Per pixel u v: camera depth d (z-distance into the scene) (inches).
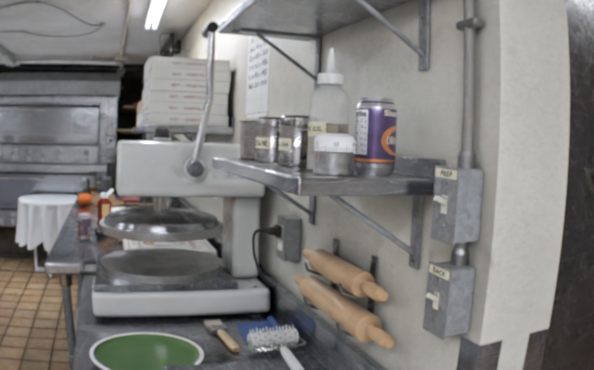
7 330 121.60
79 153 204.87
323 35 49.77
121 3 104.73
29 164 195.74
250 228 63.69
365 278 38.19
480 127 28.43
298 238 54.59
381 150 32.09
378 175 32.47
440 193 28.91
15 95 192.66
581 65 37.36
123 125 262.32
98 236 96.05
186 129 80.38
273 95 64.27
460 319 28.34
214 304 57.72
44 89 192.02
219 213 93.07
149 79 82.56
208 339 51.66
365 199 41.48
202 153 59.19
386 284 38.04
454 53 30.60
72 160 203.74
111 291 54.19
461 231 27.79
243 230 63.40
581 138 37.76
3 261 192.11
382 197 38.94
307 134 37.27
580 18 37.17
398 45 36.81
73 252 81.16
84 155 205.45
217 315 59.38
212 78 57.15
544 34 27.80
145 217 58.79
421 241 33.92
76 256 78.68
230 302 58.36
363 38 41.94
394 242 33.62
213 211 98.23
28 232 169.96
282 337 48.71
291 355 45.91
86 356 43.70
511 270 28.02
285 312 56.46
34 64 235.89
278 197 61.85
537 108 27.85
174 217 59.85
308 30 47.23
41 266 193.26
